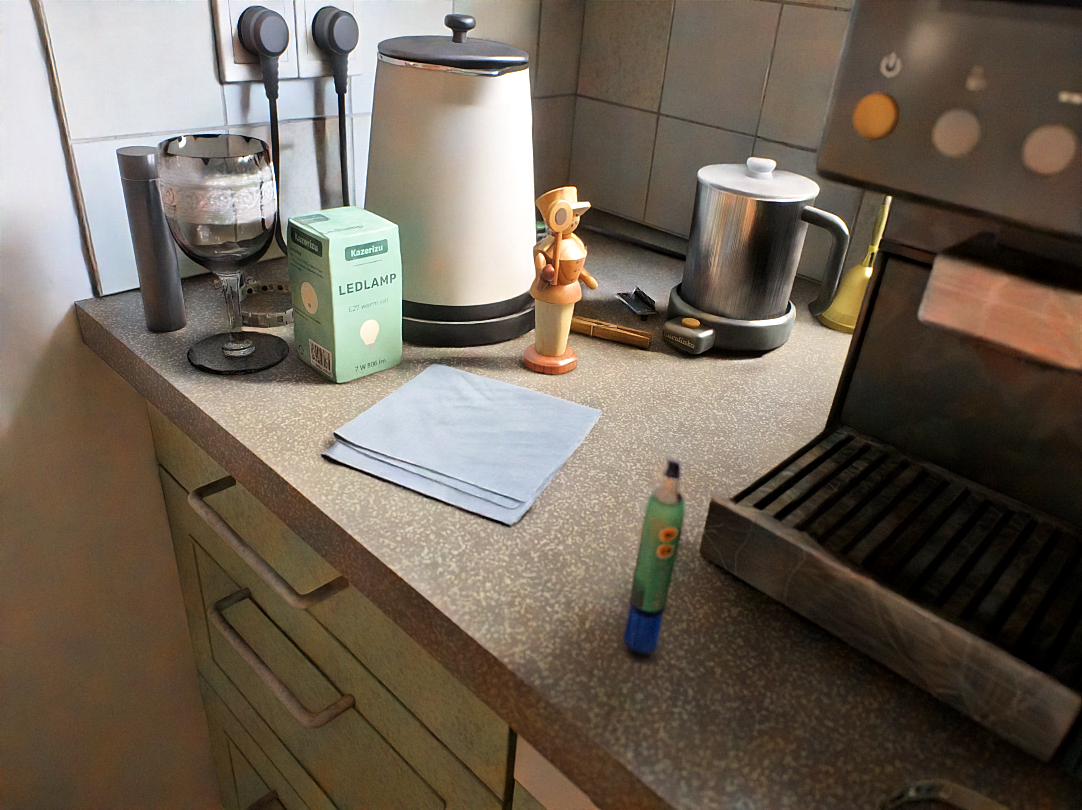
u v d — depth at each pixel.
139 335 0.641
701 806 0.325
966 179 0.306
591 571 0.441
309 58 0.736
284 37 0.686
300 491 0.483
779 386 0.650
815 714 0.369
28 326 0.670
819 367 0.686
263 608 0.713
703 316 0.685
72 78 0.616
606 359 0.668
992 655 0.334
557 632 0.400
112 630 0.846
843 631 0.382
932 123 0.308
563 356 0.644
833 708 0.372
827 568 0.377
